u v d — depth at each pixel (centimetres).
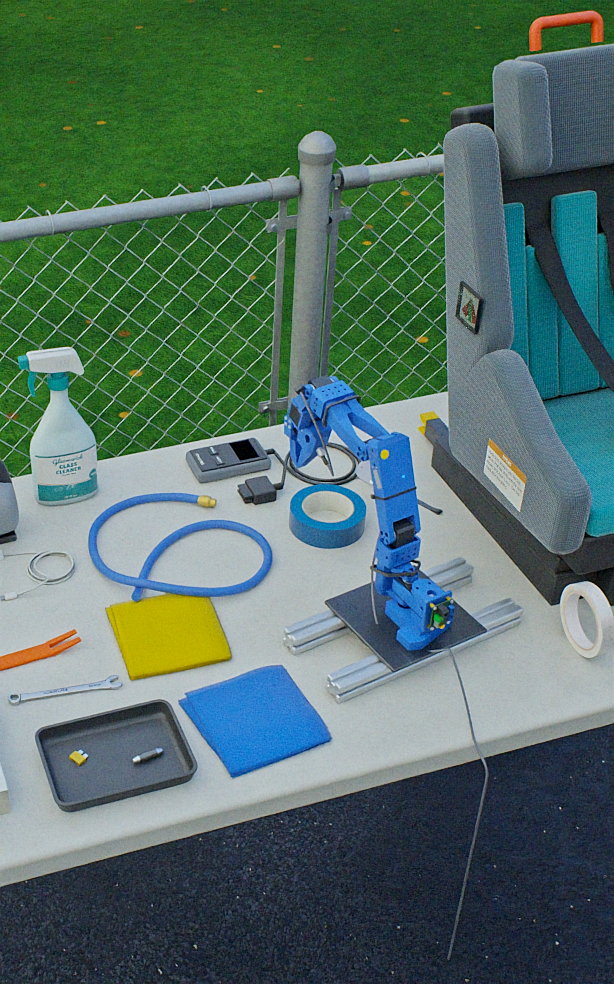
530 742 164.4
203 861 236.6
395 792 248.1
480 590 183.8
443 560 189.4
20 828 152.4
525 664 171.5
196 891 231.4
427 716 164.6
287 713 163.8
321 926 224.7
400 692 168.1
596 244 187.0
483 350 177.2
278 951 221.0
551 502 167.1
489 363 176.0
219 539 195.2
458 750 160.8
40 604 184.6
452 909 226.6
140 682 171.2
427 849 237.1
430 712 165.1
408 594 169.3
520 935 222.0
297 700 166.0
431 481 205.2
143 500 202.3
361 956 219.7
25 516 201.4
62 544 195.5
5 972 219.6
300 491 198.2
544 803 244.7
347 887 231.0
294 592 184.8
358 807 245.5
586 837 238.0
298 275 246.6
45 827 152.4
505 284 174.1
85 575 189.4
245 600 183.7
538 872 232.2
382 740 161.6
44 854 149.5
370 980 216.0
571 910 225.6
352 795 247.8
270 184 234.0
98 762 159.7
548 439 169.5
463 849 236.8
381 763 158.7
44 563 192.0
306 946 221.6
